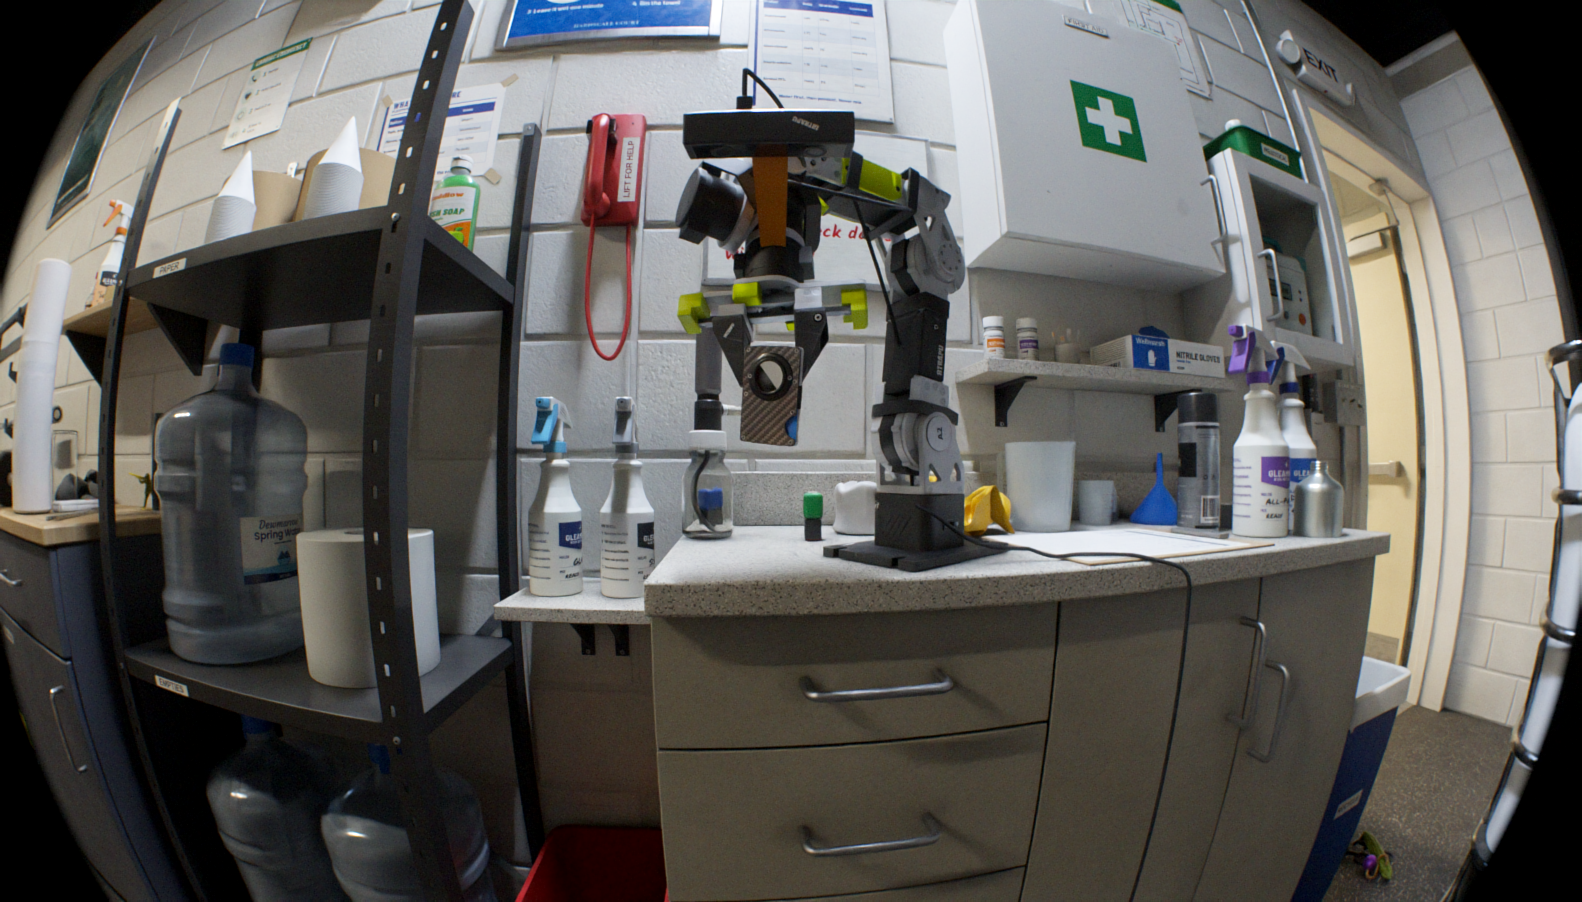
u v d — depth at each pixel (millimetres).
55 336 436
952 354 923
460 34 513
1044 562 505
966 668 483
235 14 753
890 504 558
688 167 881
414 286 523
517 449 855
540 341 861
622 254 871
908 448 532
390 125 823
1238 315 828
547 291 859
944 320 555
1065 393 945
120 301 439
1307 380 991
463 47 529
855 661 473
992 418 930
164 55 714
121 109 695
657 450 877
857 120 904
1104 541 611
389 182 678
